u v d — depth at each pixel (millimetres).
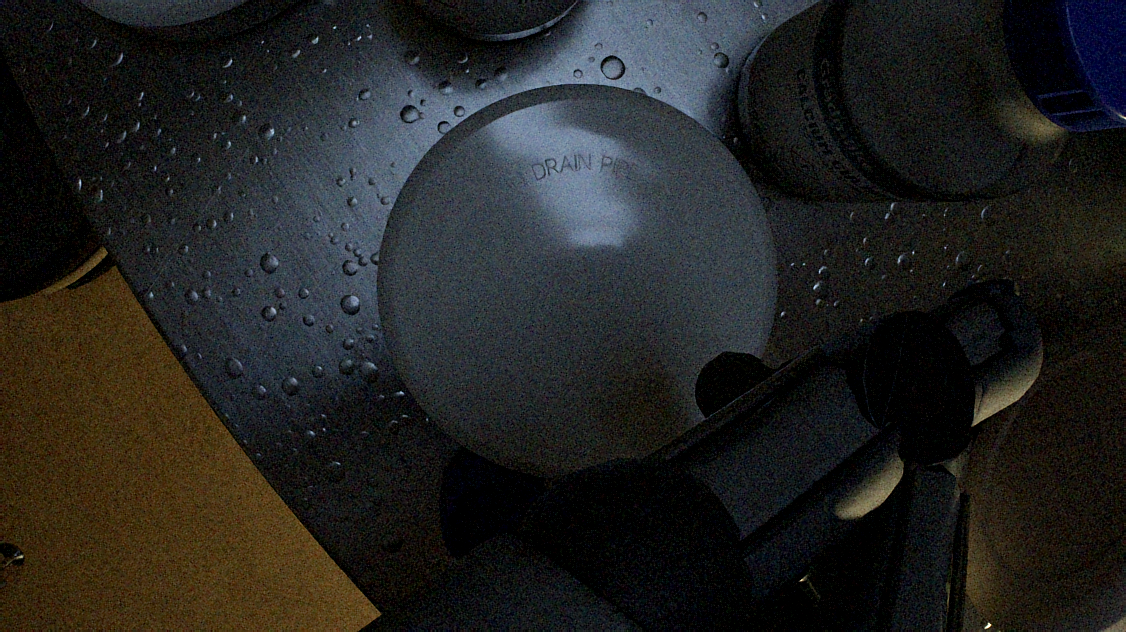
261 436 230
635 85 232
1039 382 234
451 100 226
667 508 61
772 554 63
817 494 66
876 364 72
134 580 1093
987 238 253
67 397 1046
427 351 205
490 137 200
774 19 235
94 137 212
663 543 59
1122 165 259
